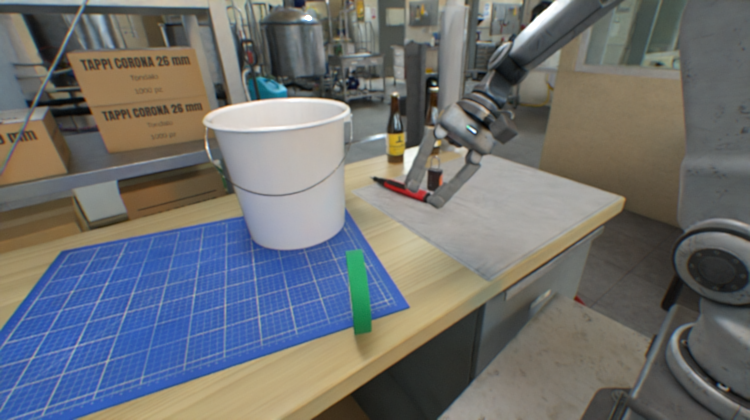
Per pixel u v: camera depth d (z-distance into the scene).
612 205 0.871
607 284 1.862
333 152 0.664
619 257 2.077
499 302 0.719
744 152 0.294
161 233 0.774
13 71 4.453
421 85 2.924
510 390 0.586
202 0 0.783
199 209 0.881
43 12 0.864
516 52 0.446
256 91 2.892
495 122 0.423
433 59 7.941
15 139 0.681
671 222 2.397
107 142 0.876
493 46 8.006
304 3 6.508
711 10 0.288
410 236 0.753
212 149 0.909
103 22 5.404
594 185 2.750
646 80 2.276
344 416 1.028
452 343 0.819
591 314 0.737
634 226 2.395
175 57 0.884
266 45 6.335
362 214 0.846
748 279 0.300
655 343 0.414
